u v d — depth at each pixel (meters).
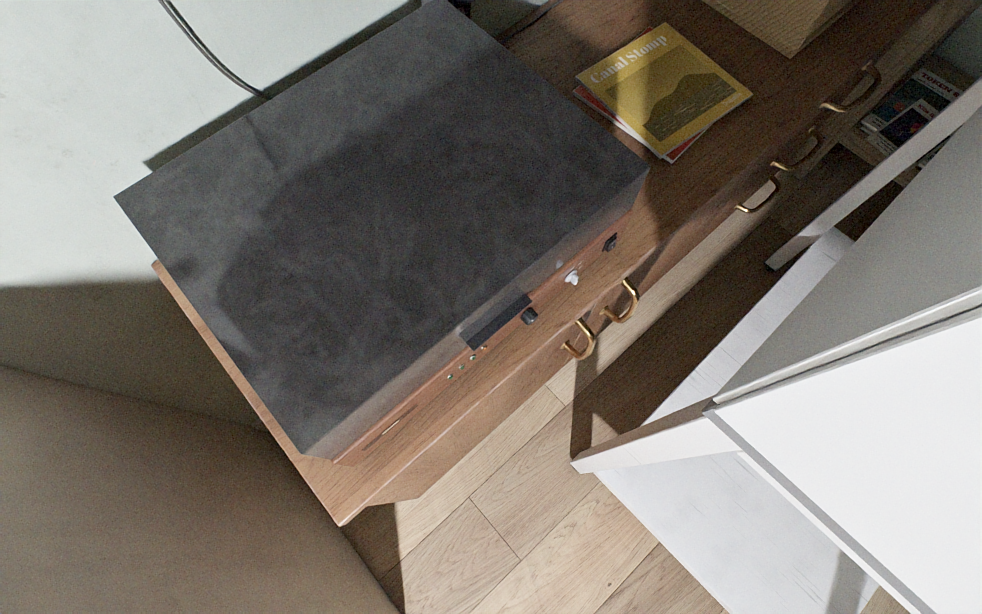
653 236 0.612
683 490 0.945
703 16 0.745
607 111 0.675
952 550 0.239
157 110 0.483
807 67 0.707
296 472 1.165
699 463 0.962
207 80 0.495
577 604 1.080
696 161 0.651
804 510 0.371
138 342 0.695
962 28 1.275
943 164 0.349
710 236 1.402
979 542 0.220
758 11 0.703
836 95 0.874
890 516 0.260
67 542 0.466
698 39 0.729
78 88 0.424
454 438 0.696
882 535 0.279
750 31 0.731
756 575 0.892
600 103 0.680
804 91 0.692
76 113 0.437
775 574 0.892
